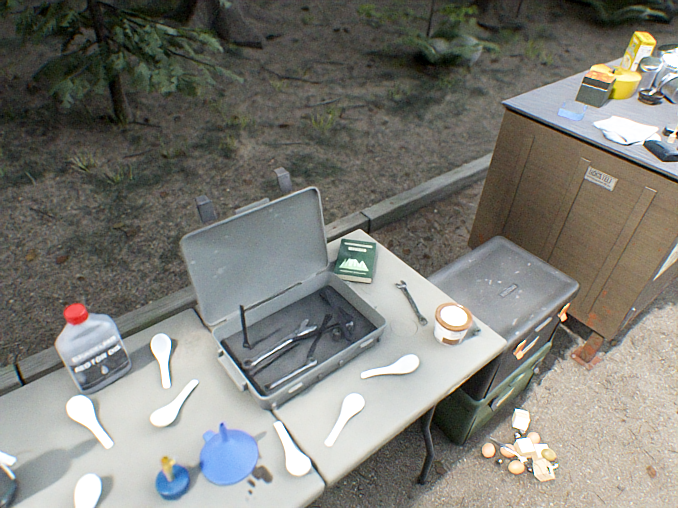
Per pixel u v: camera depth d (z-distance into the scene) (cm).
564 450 182.5
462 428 173.8
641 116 187.8
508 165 204.0
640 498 170.0
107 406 105.9
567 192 186.9
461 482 171.6
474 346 123.1
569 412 195.0
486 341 124.5
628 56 218.5
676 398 202.1
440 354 120.6
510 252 176.9
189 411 105.8
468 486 170.7
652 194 162.7
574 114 181.3
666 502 169.4
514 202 208.9
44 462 96.0
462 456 179.0
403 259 262.5
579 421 192.1
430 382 114.2
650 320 235.9
